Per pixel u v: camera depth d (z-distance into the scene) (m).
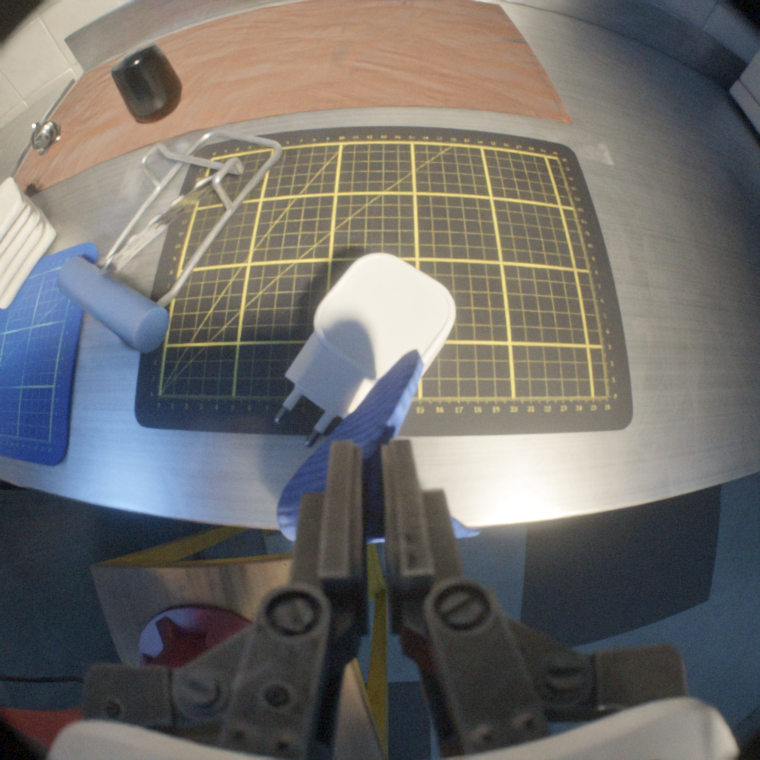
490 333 0.203
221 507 0.188
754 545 0.966
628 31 0.297
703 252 0.222
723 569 0.958
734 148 0.262
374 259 0.178
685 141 0.253
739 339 0.207
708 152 0.253
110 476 0.190
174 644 0.258
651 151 0.244
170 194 0.231
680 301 0.212
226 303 0.208
